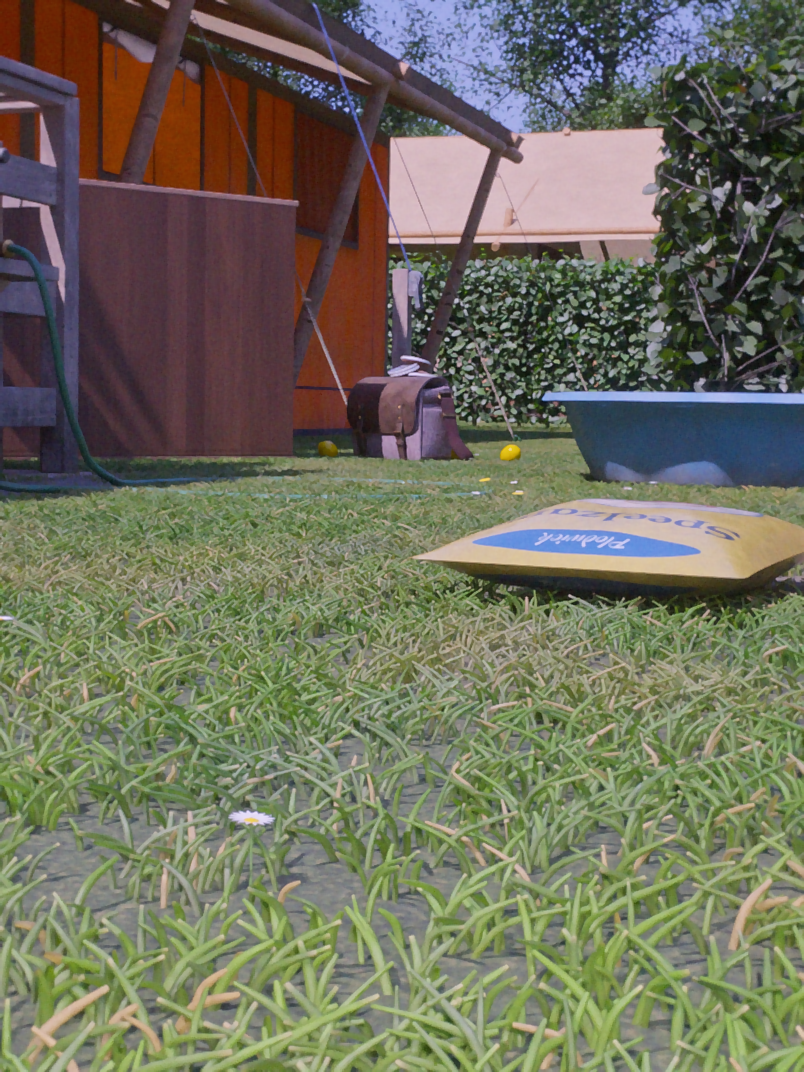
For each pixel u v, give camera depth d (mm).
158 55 6375
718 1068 409
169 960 512
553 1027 453
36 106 4054
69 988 471
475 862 653
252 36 9846
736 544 1414
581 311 12931
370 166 10402
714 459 3649
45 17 6723
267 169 8891
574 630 1261
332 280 9868
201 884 604
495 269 13005
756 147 5551
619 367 12772
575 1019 435
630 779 746
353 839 643
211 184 8248
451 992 440
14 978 498
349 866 634
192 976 515
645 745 793
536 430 12826
